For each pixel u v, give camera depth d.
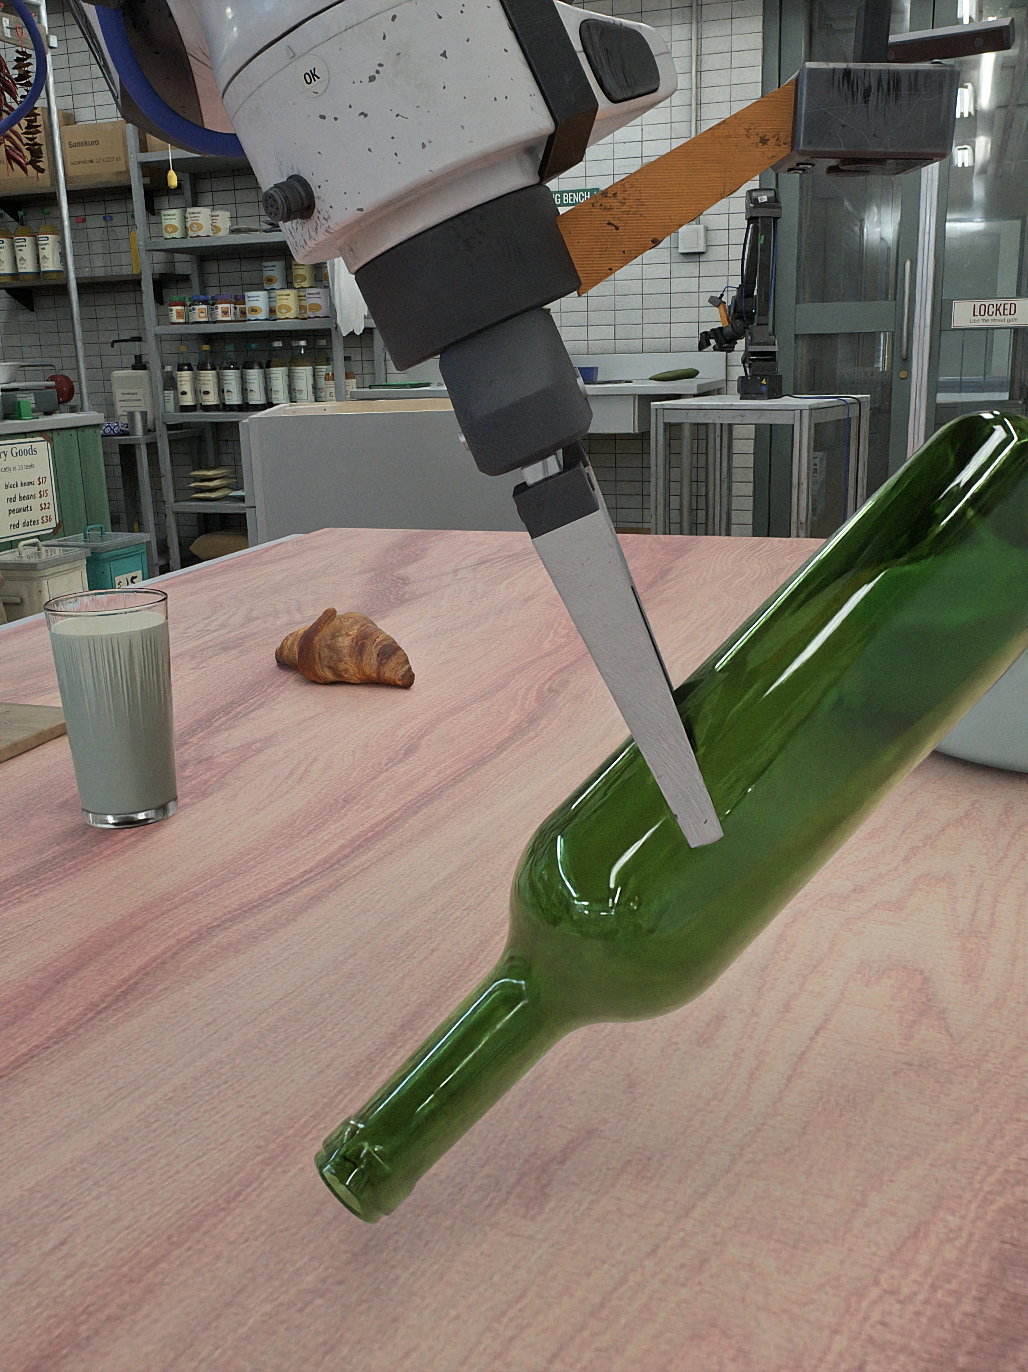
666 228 0.344
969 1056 0.476
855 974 0.540
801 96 0.326
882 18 0.327
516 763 0.825
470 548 1.692
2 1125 0.452
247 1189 0.414
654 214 0.343
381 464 2.457
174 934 0.597
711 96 4.094
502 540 1.751
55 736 0.906
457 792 0.775
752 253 3.632
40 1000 0.539
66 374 5.216
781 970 0.546
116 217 4.945
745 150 0.336
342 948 0.578
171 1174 0.422
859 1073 0.468
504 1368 0.338
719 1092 0.459
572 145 0.340
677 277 4.282
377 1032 0.506
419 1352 0.344
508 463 0.316
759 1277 0.368
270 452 2.438
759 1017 0.509
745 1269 0.371
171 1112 0.457
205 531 5.133
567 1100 0.457
